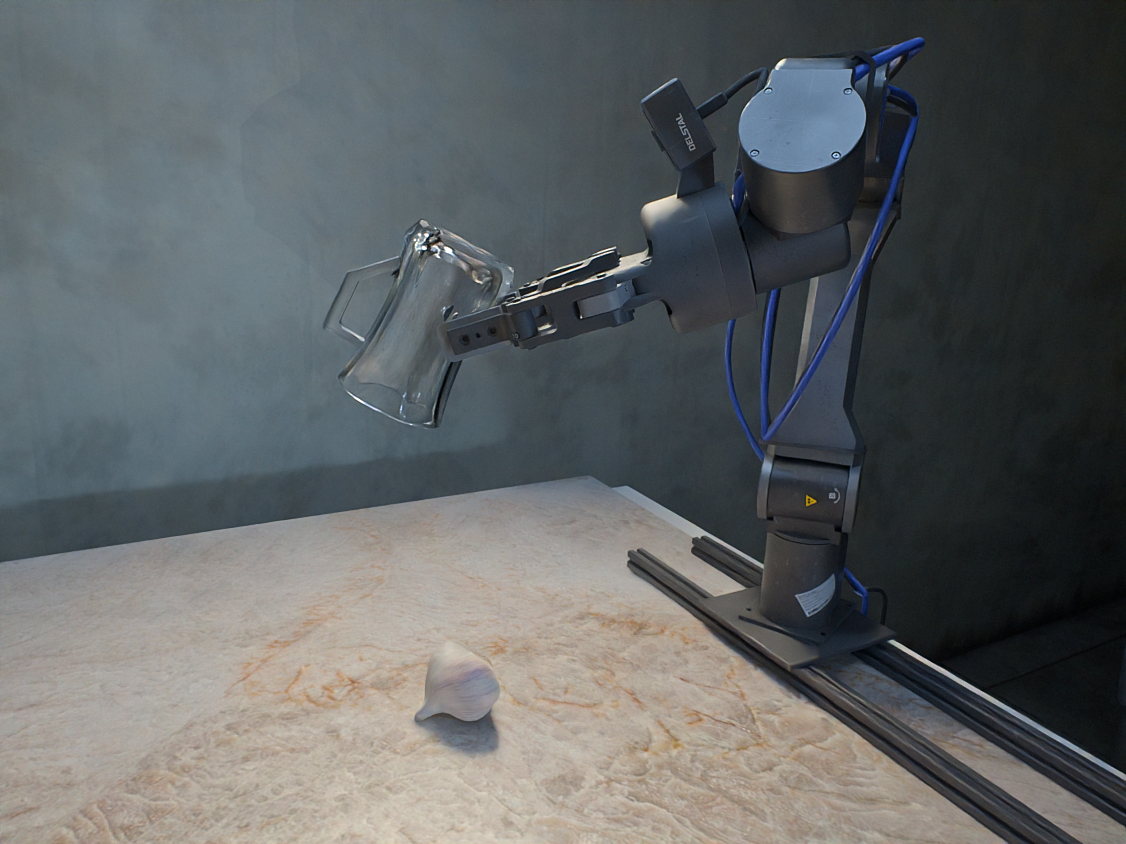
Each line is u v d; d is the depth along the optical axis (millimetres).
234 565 931
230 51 1205
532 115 1446
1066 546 2642
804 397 771
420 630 814
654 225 463
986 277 2132
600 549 1007
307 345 1359
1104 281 2383
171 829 561
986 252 2108
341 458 1434
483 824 576
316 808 584
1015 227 2138
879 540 2188
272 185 1275
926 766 630
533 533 1044
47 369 1193
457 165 1404
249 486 1371
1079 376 2442
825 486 749
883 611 886
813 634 774
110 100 1150
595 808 594
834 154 398
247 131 1240
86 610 827
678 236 457
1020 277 2198
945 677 733
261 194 1271
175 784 602
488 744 656
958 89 1920
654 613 864
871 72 431
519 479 1615
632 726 685
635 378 1687
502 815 585
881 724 665
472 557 972
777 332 1839
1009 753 671
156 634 790
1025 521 2495
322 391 1389
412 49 1324
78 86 1129
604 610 866
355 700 704
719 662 780
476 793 604
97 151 1158
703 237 454
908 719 708
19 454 1203
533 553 989
